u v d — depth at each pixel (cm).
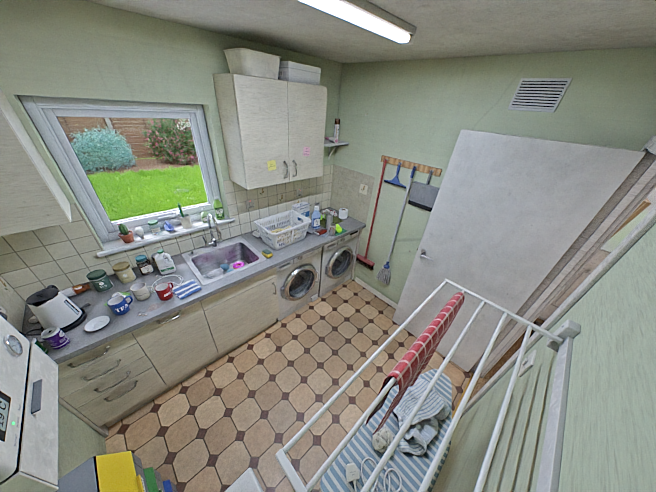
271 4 93.8
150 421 167.3
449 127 173.1
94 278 144.7
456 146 156.9
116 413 154.9
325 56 192.5
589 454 35.9
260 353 217.6
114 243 163.9
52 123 125.8
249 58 139.3
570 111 128.3
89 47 115.0
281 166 186.9
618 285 58.5
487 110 153.9
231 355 213.8
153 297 150.7
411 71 178.7
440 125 177.0
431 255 198.9
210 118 165.9
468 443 92.5
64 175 136.3
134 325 132.6
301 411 179.6
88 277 144.0
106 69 121.9
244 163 164.6
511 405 75.5
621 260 65.2
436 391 113.8
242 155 162.8
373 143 224.1
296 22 113.2
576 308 74.1
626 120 116.2
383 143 216.5
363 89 212.4
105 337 124.6
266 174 180.7
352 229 252.9
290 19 109.7
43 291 120.2
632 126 115.5
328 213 255.9
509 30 99.7
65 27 107.8
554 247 139.9
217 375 197.8
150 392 166.6
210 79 154.5
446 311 70.1
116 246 161.0
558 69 126.3
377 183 236.5
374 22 89.5
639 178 111.8
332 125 244.2
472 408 120.3
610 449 33.1
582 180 122.2
